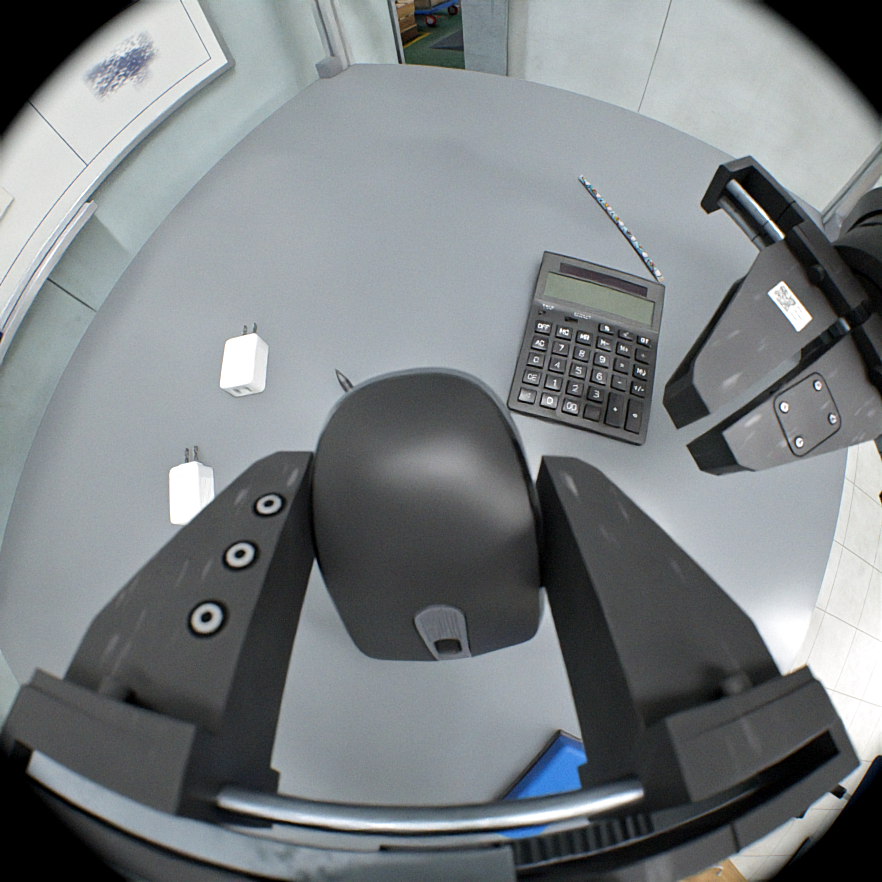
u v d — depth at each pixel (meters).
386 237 0.378
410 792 0.246
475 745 0.255
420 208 0.385
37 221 0.304
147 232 0.526
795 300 0.083
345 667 0.279
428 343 0.341
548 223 0.368
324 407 0.334
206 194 0.442
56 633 0.296
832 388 0.077
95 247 0.439
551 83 1.317
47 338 0.423
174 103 0.395
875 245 0.066
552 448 0.310
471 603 0.084
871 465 1.078
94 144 0.319
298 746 0.261
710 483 0.291
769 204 0.095
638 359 0.307
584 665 0.064
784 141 0.919
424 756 0.255
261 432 0.334
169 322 0.381
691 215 0.364
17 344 0.367
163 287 0.398
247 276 0.383
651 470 0.299
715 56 0.780
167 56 0.317
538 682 0.265
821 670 0.908
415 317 0.349
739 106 0.922
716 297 0.334
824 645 0.935
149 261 0.418
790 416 0.080
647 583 0.064
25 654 0.289
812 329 0.081
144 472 0.335
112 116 0.314
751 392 0.307
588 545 0.073
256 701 0.051
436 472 0.076
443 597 0.082
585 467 0.096
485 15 1.025
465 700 0.266
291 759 0.258
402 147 0.421
